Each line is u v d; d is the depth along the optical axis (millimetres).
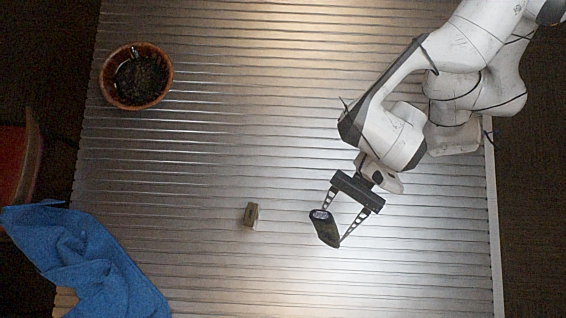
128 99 1518
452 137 1404
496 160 2214
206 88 1542
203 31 1592
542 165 2209
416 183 1468
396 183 994
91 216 1428
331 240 1083
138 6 1622
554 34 2376
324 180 1481
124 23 1604
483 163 1485
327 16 1608
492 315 1386
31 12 2391
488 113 1175
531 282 2079
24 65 2319
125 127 1508
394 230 1432
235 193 1457
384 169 1004
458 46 836
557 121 2263
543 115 2270
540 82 2311
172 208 1445
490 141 1499
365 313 1373
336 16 1610
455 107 1189
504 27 819
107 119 1526
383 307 1378
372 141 908
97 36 1585
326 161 1484
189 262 1406
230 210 1445
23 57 2330
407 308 1377
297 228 1432
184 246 1417
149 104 1476
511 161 2213
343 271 1413
